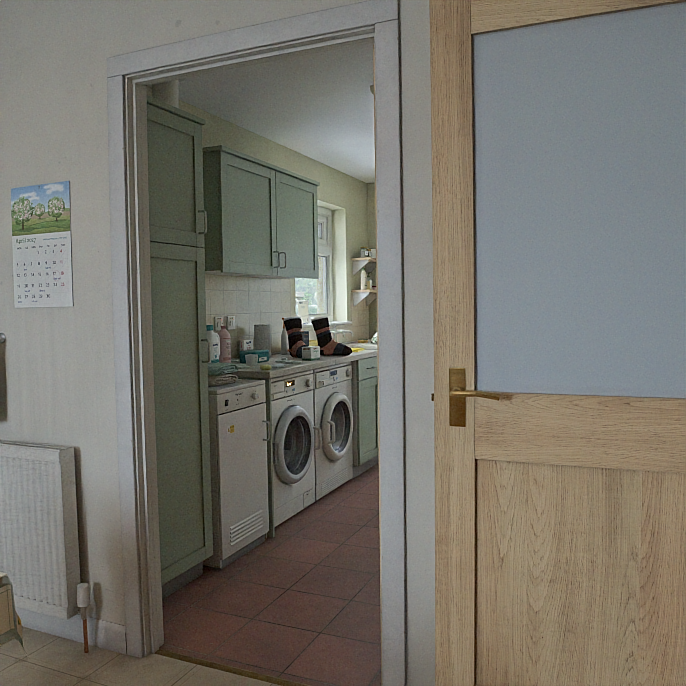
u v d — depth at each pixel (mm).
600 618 1569
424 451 1862
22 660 2286
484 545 1674
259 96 3721
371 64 3250
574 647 1597
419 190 1827
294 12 1949
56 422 2423
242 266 3786
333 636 2454
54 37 2332
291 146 4911
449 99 1634
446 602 1708
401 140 1839
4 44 2434
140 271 2270
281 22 1950
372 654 2320
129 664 2265
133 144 2247
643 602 1528
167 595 2816
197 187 2896
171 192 2743
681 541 1489
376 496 4278
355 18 1856
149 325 2334
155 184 2649
